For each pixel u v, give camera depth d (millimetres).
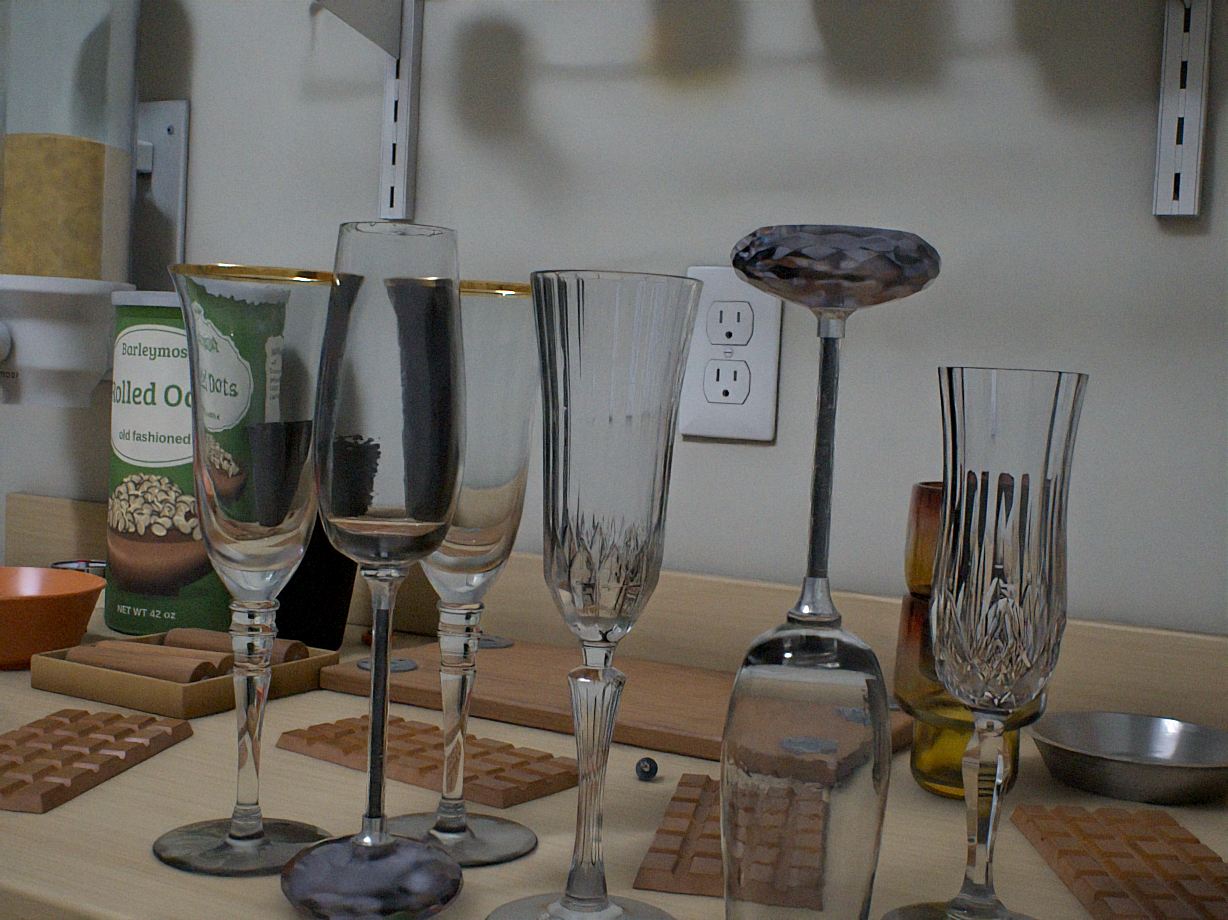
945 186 940
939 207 942
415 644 1089
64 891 555
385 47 1107
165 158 1245
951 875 627
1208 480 870
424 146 1128
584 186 1064
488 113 1100
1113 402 895
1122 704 882
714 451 1021
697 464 1028
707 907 575
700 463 1026
